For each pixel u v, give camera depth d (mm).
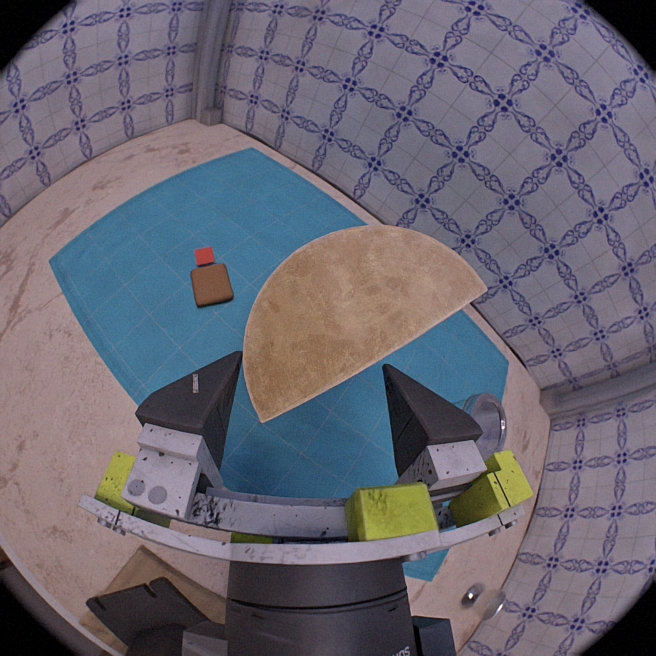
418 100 224
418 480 75
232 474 187
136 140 303
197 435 65
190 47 215
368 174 359
